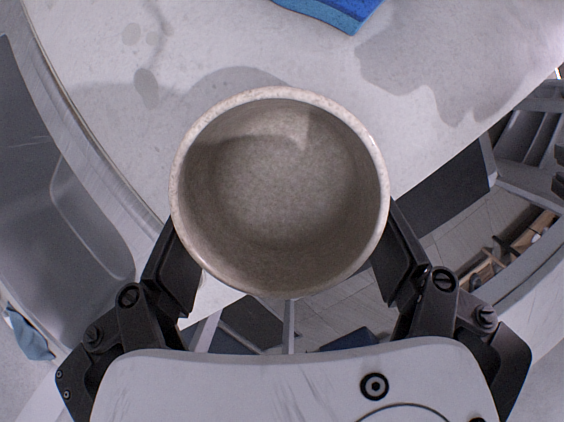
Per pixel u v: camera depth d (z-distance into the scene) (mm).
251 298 1337
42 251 338
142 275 62
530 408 420
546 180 559
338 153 112
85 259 446
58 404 299
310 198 129
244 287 84
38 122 235
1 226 247
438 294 55
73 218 433
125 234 152
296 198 130
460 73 102
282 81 113
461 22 86
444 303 52
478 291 196
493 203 1052
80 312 362
